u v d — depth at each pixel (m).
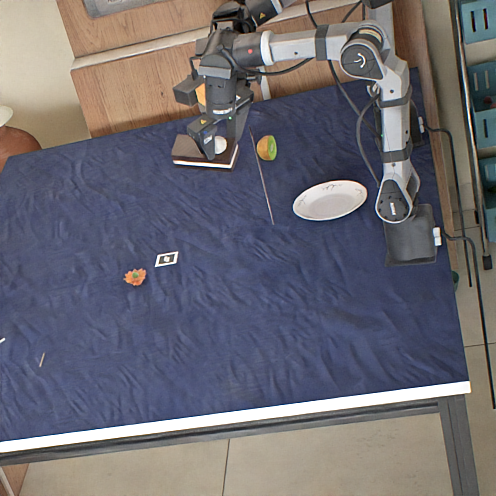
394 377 1.804
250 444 2.955
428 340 1.852
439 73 3.278
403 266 2.044
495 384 2.845
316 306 2.029
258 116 2.748
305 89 2.861
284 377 1.893
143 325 2.158
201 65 1.957
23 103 3.592
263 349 1.975
